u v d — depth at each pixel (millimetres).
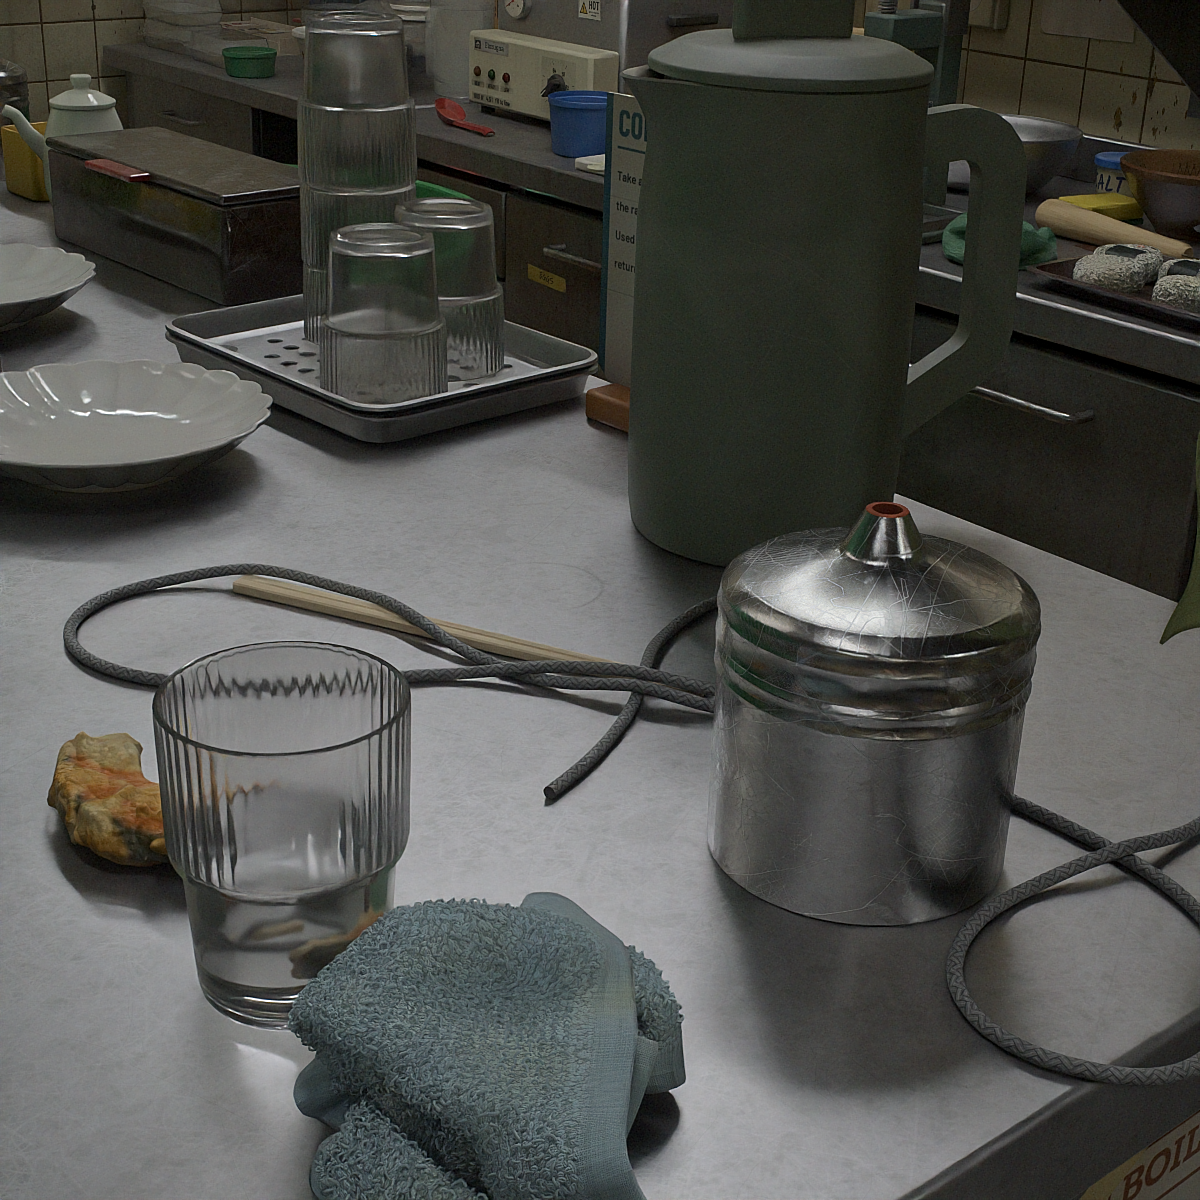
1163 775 636
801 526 778
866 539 537
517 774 621
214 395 920
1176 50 2250
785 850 543
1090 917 553
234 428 880
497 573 777
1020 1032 501
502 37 2710
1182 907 559
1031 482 1977
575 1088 408
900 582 529
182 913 539
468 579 770
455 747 637
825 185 721
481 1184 421
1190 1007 514
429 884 558
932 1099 474
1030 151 2284
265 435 928
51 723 643
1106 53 2411
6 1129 452
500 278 2645
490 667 681
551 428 953
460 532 818
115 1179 437
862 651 510
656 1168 447
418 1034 418
